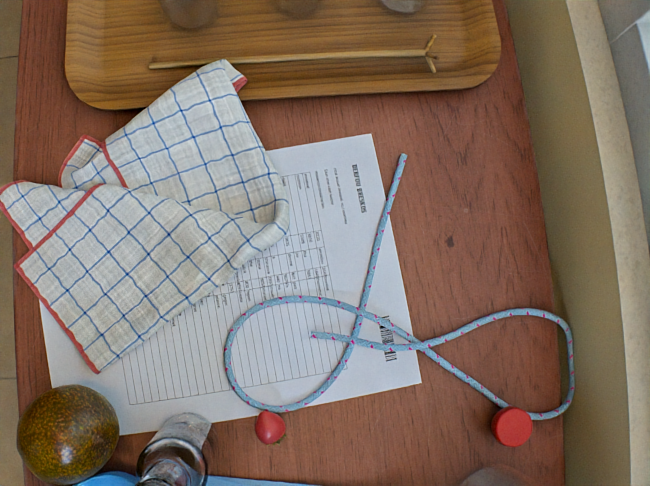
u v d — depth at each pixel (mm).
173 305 466
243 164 487
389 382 467
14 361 1322
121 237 483
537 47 521
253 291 482
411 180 499
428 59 499
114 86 513
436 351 472
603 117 437
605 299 431
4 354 1325
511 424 431
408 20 525
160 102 477
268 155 490
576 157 469
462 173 500
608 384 424
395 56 501
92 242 485
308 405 464
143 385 468
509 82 516
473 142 505
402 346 463
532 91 542
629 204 423
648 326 405
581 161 461
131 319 470
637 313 407
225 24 524
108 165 486
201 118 480
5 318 1341
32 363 471
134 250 481
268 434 438
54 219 488
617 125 435
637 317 406
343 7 527
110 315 475
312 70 515
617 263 414
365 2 528
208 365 471
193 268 473
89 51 514
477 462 453
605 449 423
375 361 471
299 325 477
